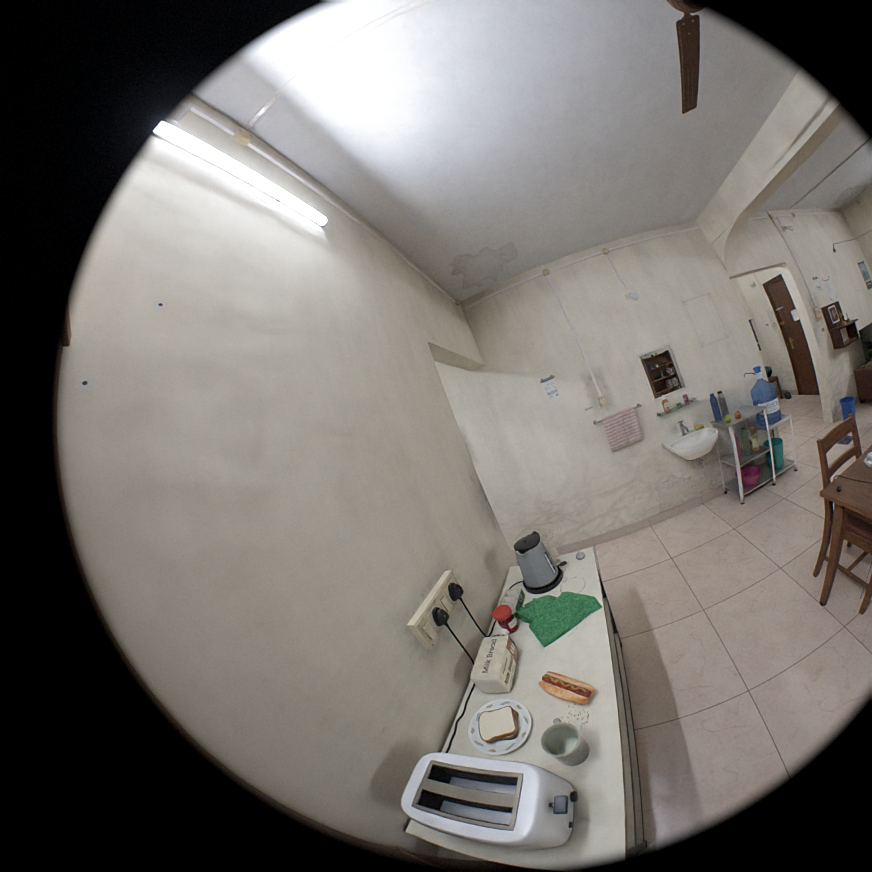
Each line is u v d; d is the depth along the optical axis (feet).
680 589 4.109
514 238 5.373
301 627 0.851
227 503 0.791
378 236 3.391
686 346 6.465
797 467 4.954
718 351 6.233
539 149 2.832
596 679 1.374
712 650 2.347
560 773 0.617
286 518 1.119
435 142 2.235
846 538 1.486
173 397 0.598
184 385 0.670
